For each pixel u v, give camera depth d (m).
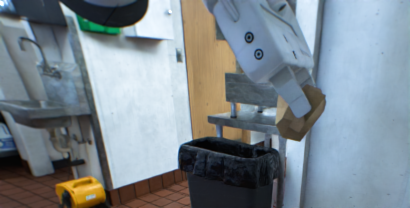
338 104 1.437
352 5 1.274
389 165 1.409
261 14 0.253
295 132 0.360
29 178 3.172
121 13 0.340
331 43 1.365
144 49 2.548
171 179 3.119
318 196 1.666
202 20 3.066
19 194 2.813
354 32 1.302
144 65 2.581
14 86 2.938
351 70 1.358
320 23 1.349
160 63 2.702
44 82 2.374
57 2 2.033
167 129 2.935
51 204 2.650
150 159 2.857
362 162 1.470
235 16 0.251
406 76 1.255
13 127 3.089
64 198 2.392
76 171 2.743
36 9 1.966
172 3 2.668
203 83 3.275
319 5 1.301
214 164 1.511
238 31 0.256
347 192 1.565
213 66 3.338
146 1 0.355
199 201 1.728
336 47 1.359
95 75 2.278
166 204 2.718
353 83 1.371
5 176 3.190
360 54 1.317
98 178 2.606
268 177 1.488
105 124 2.423
